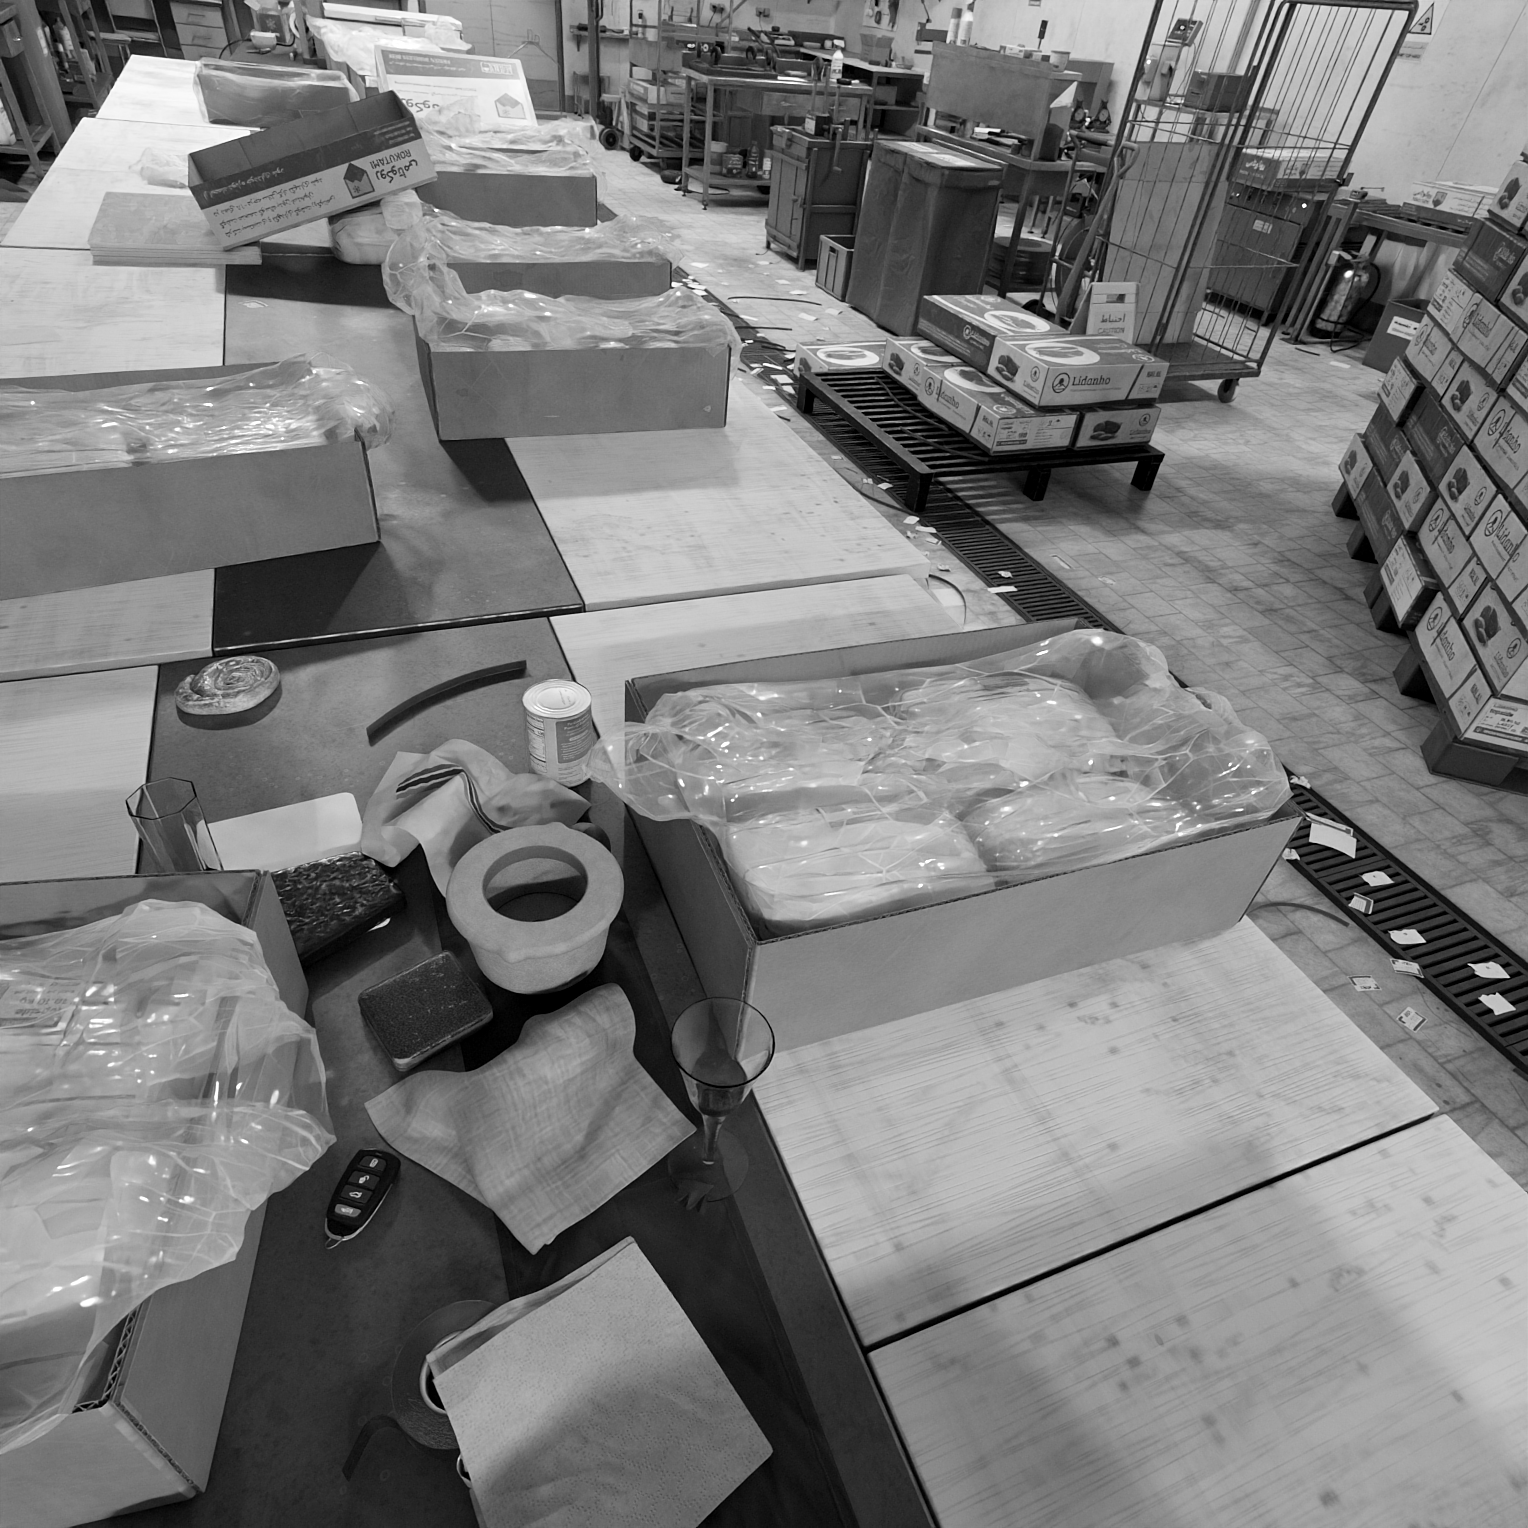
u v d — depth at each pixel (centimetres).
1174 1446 66.1
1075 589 342.6
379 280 264.3
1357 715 295.4
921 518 376.7
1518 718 252.8
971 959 88.3
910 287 550.2
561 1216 73.4
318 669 125.6
